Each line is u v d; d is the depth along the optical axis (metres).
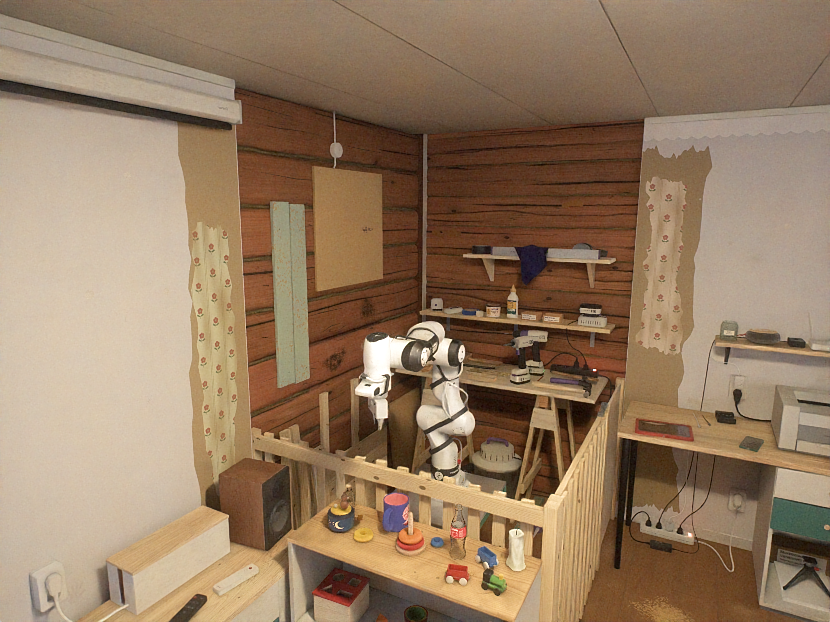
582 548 2.232
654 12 1.367
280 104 2.373
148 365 1.862
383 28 1.503
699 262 2.850
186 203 1.940
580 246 3.036
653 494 3.141
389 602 2.004
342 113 2.778
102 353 1.714
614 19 1.417
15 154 1.453
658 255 2.936
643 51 1.696
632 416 2.853
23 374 1.517
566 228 3.198
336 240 2.791
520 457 3.406
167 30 1.517
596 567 2.714
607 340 3.192
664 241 2.912
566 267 3.220
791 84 2.120
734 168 2.714
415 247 3.598
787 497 2.354
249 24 1.466
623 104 2.521
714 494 2.988
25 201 1.484
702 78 2.031
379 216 3.135
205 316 2.057
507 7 1.338
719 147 2.731
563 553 1.867
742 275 2.768
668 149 2.838
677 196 2.851
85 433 1.687
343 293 2.932
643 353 3.049
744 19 1.414
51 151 1.531
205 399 2.092
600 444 2.435
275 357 2.503
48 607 1.590
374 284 3.203
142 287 1.816
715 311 2.850
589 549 2.414
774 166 2.636
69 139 1.571
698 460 3.000
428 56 1.759
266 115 2.302
